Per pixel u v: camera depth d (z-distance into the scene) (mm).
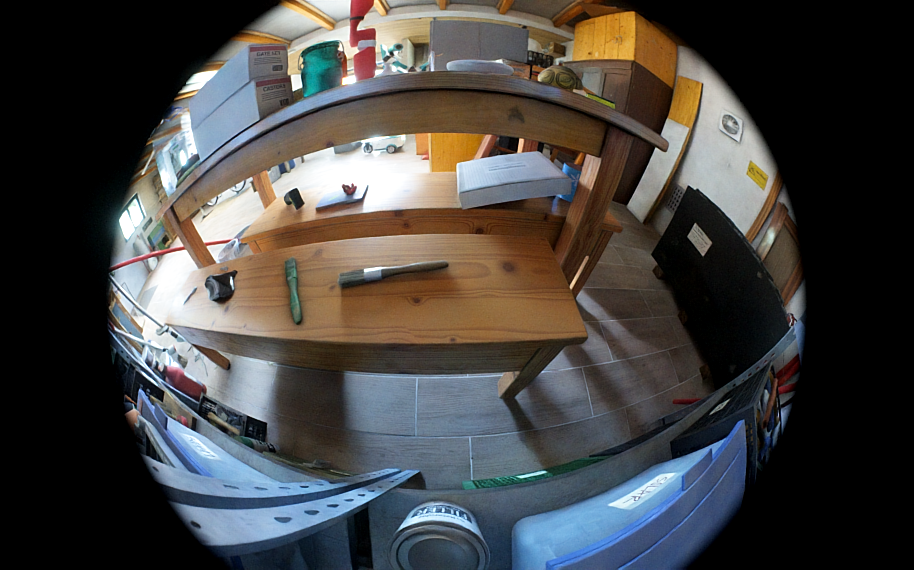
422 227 606
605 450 523
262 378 635
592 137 319
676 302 953
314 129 287
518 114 305
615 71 761
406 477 372
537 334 333
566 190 484
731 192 492
